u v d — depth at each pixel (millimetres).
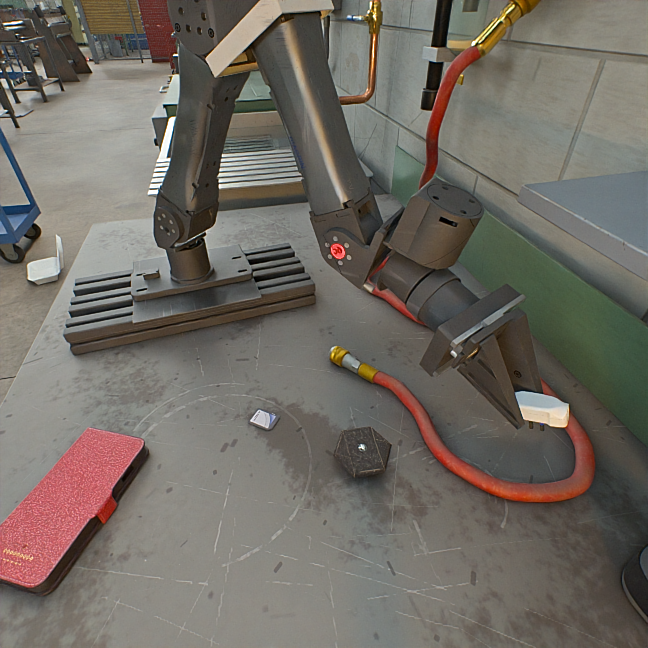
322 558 377
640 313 507
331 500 420
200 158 500
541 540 387
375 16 1042
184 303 620
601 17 504
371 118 1297
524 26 624
